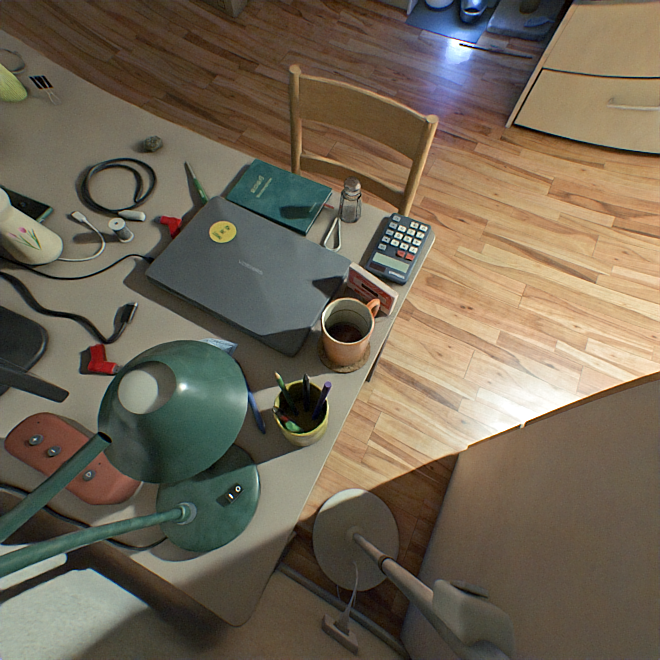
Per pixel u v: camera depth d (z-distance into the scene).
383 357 1.439
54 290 0.688
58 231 0.741
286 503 0.549
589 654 0.499
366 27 2.302
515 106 1.887
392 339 1.472
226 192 0.793
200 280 0.674
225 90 2.060
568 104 1.801
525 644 0.594
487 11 2.334
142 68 2.099
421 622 0.981
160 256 0.694
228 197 0.769
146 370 0.258
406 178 1.825
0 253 0.716
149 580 0.584
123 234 0.717
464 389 1.393
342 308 0.598
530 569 0.634
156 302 0.682
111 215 0.761
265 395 0.614
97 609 0.465
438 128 1.970
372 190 0.973
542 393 1.393
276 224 0.731
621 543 0.498
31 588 0.458
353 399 0.614
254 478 0.543
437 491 1.248
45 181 0.790
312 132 1.944
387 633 1.078
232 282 0.674
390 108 0.797
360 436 1.315
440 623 0.308
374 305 0.589
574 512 0.589
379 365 1.425
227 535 0.513
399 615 1.113
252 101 2.030
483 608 0.261
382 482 1.255
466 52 2.216
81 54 2.099
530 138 1.945
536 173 1.848
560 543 0.591
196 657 0.474
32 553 0.274
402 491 1.245
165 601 0.550
